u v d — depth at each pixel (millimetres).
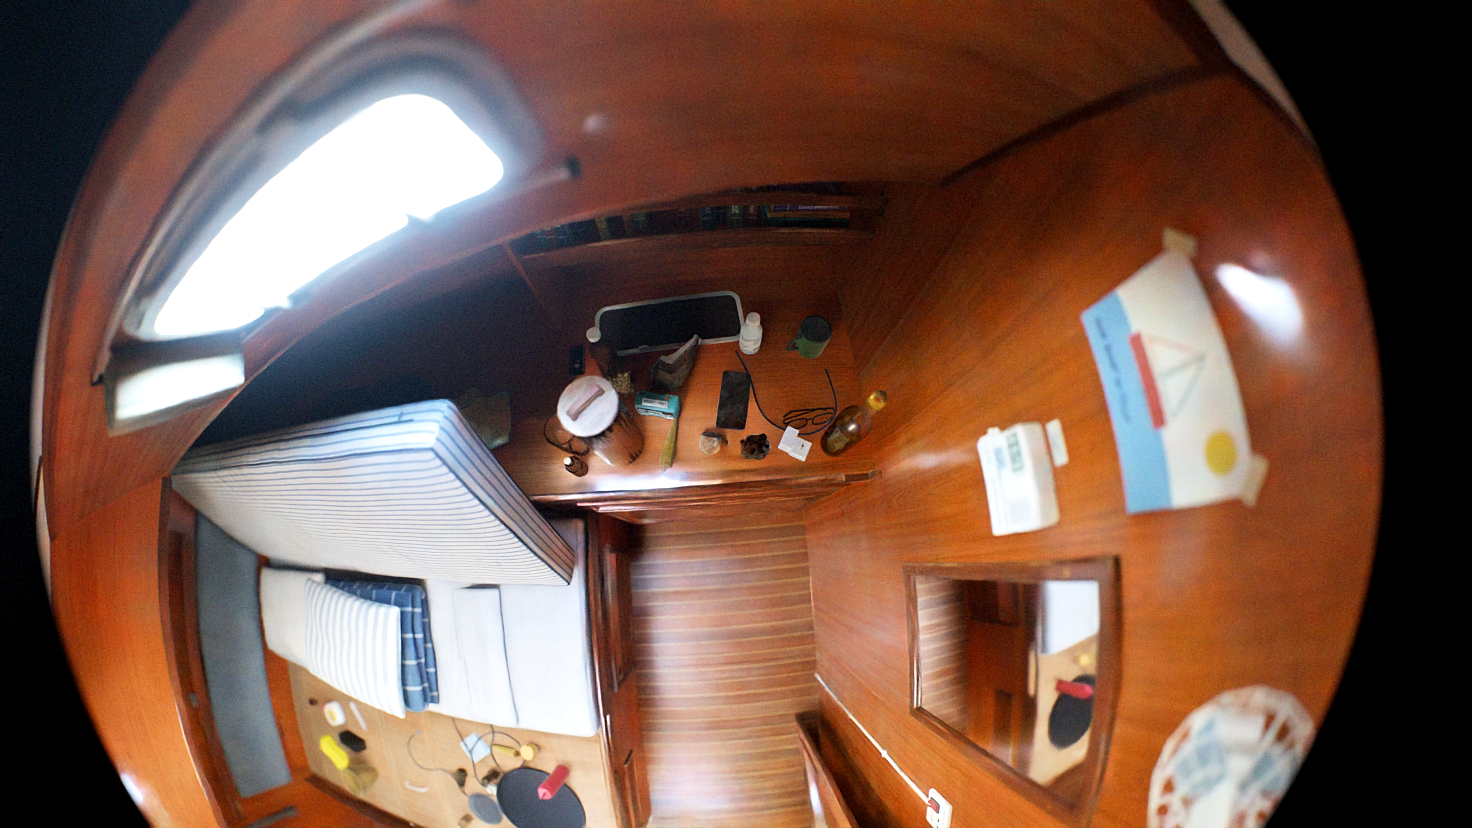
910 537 751
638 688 1546
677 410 931
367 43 78
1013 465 388
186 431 346
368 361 1065
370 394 831
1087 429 303
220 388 248
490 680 1002
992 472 430
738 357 1015
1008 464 398
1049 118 229
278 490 591
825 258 1108
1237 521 113
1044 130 250
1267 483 84
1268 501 82
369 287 418
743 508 1358
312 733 991
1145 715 162
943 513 623
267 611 970
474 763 991
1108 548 268
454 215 298
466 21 101
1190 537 164
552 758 1065
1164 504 198
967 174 416
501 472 738
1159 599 189
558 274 1039
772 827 1317
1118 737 185
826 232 771
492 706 978
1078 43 101
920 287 629
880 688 865
